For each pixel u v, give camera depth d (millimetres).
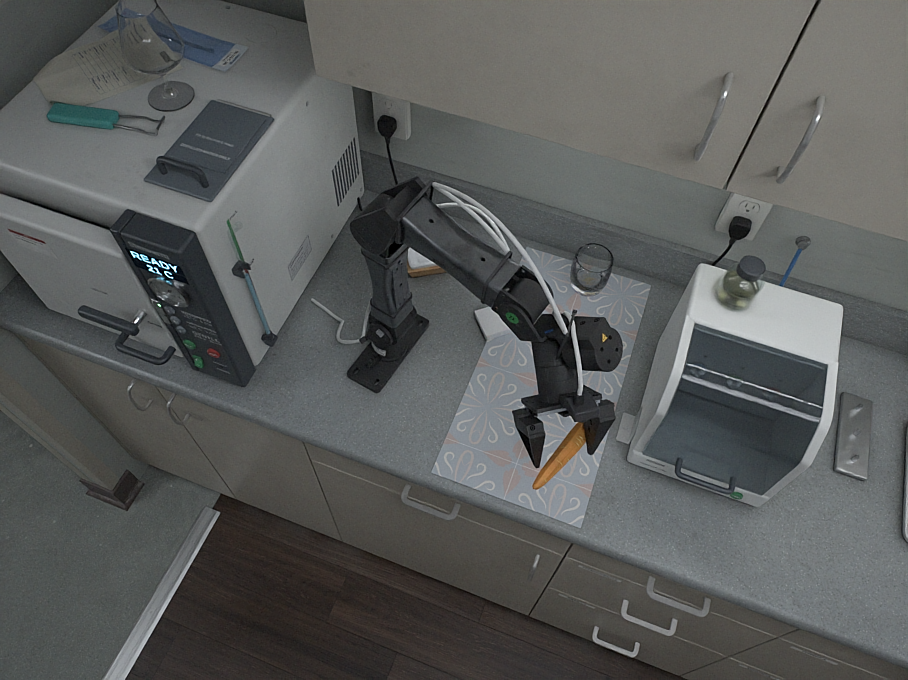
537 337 952
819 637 1208
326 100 1225
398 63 867
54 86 1122
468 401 1314
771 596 1144
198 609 1961
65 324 1381
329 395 1315
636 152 846
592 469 1250
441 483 1231
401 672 1891
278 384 1324
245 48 1178
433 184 966
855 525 1210
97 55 1165
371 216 975
